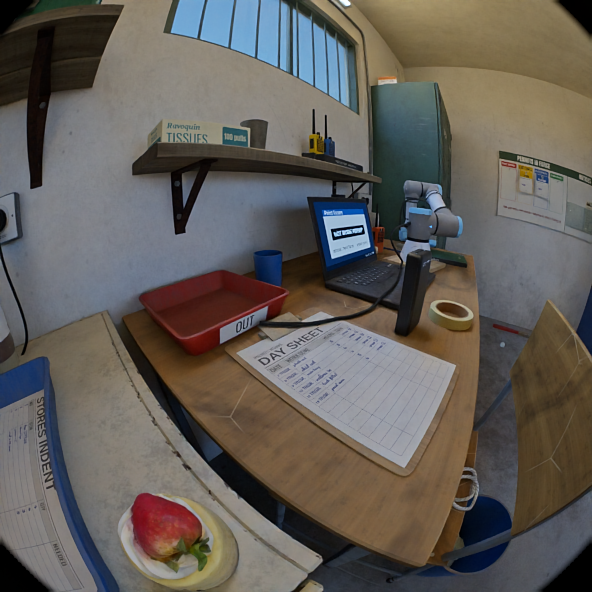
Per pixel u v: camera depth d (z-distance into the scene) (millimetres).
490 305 1866
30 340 282
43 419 140
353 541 117
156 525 65
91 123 294
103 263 419
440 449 190
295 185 855
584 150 688
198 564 55
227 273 620
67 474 100
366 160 1271
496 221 1630
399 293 553
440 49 1072
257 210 746
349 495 160
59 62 112
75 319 381
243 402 276
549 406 187
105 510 91
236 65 502
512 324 1729
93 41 120
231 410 262
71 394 201
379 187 1368
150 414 209
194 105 469
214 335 366
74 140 279
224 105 534
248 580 70
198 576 53
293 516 597
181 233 558
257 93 599
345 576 349
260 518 121
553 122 839
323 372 325
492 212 1632
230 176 632
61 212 311
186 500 104
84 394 209
